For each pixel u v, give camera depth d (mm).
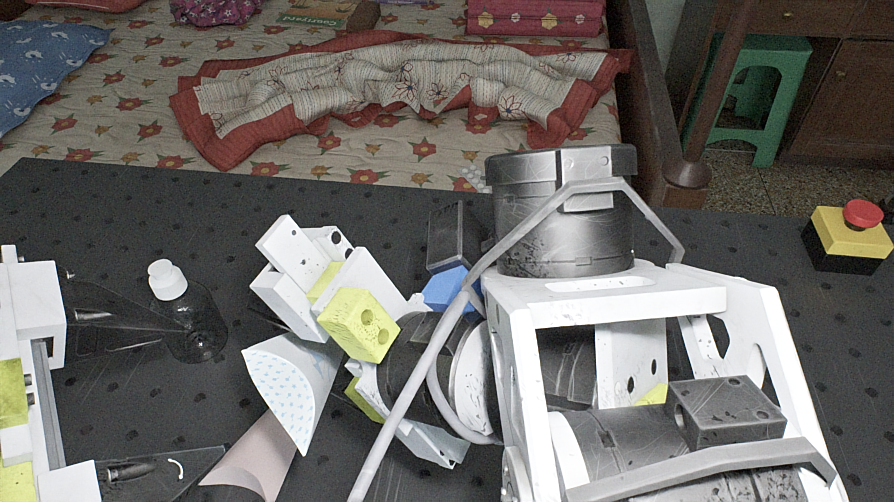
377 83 1364
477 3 1605
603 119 1353
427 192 853
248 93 1415
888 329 665
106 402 617
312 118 1324
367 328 256
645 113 1242
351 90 1384
